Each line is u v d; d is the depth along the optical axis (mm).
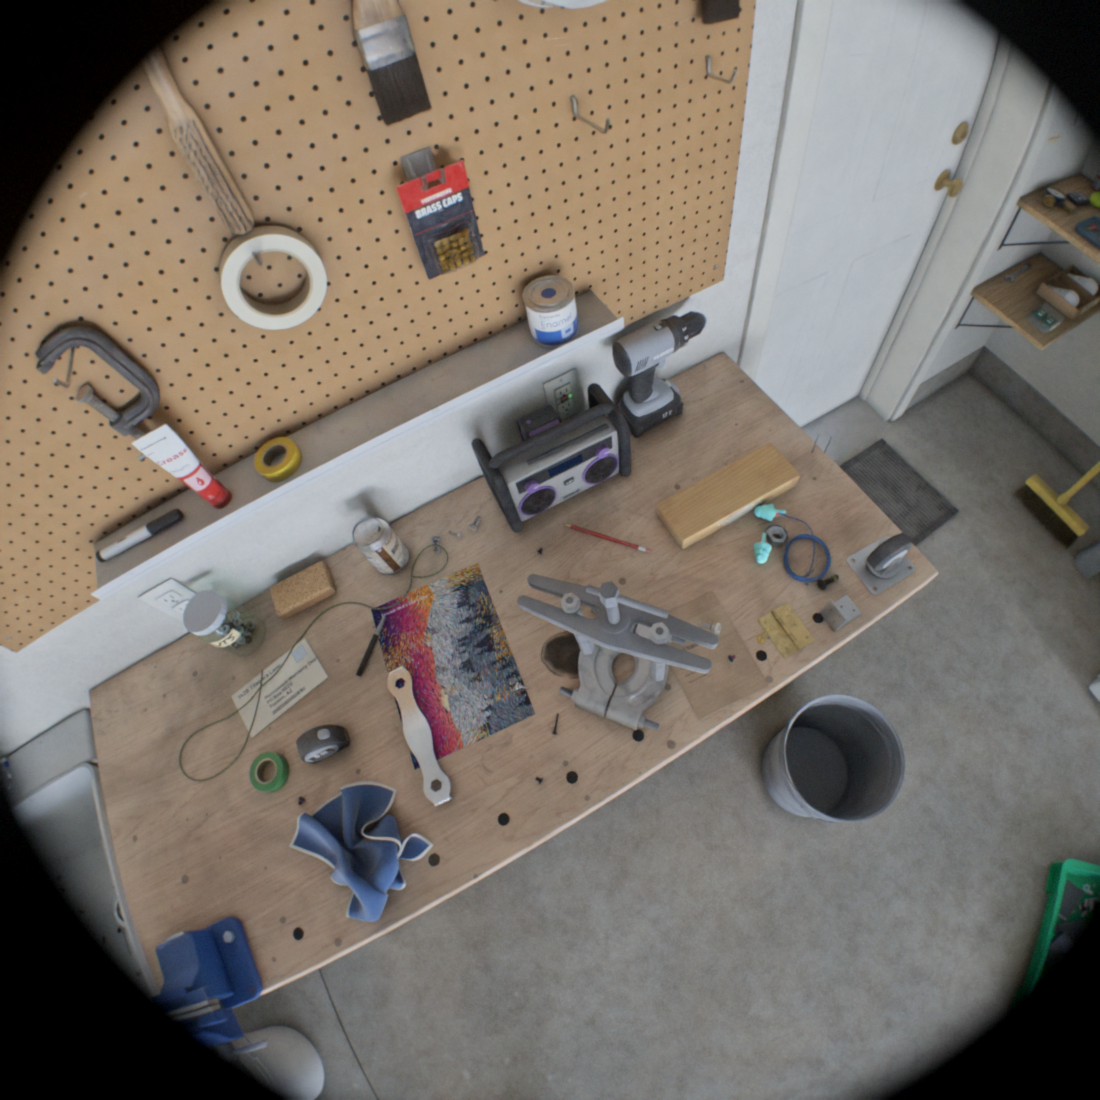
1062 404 1949
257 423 740
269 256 586
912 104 1130
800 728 1669
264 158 509
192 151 452
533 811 819
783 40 711
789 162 882
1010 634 1739
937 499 1989
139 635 943
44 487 621
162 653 990
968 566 1867
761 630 922
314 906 772
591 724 873
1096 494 1948
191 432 693
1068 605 1761
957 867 1438
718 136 765
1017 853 1430
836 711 1469
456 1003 1392
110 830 889
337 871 761
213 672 965
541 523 1056
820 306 1591
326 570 1023
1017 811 1485
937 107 1170
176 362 615
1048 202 1347
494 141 620
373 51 464
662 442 1122
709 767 1644
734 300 1119
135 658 980
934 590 1838
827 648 897
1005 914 1356
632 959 1418
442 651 951
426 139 580
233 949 731
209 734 910
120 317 541
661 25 599
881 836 1504
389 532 951
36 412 552
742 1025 1313
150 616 925
